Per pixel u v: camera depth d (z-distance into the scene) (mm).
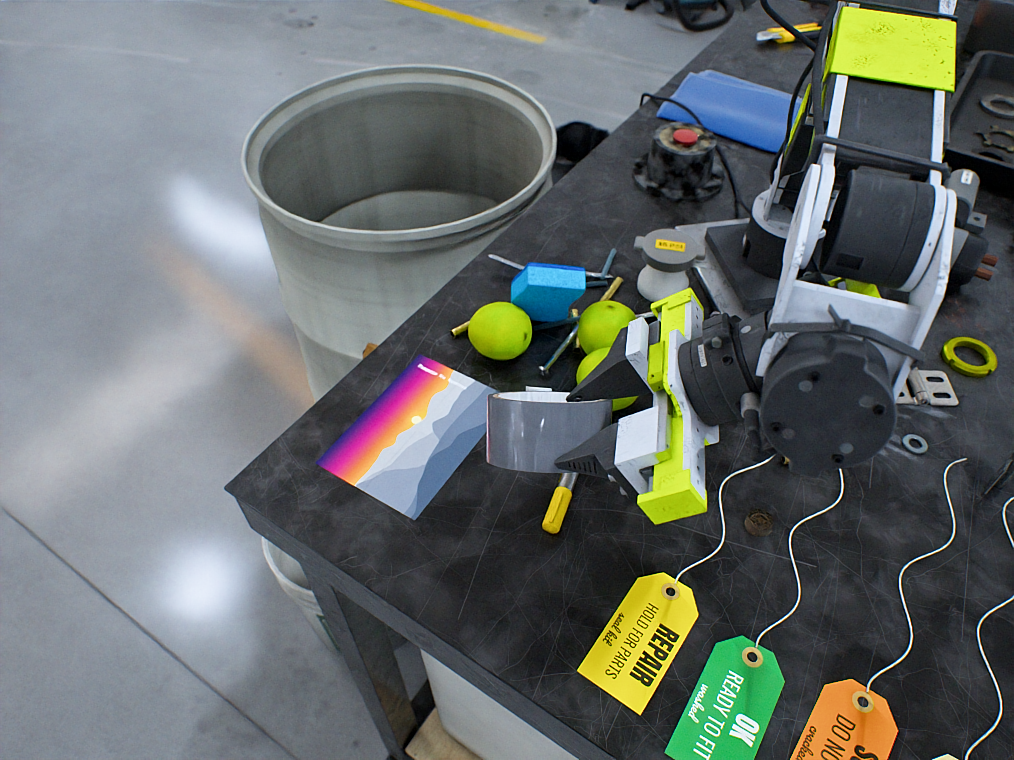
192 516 1853
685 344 461
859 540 685
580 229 999
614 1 3938
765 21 1435
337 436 769
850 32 457
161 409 2084
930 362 833
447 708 1184
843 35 456
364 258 1232
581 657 615
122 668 1600
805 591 652
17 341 2267
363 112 1594
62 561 1771
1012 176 1030
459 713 1158
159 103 3241
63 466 1956
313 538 690
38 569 1757
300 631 1654
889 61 439
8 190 2808
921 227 361
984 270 877
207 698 1558
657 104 1222
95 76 3417
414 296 1282
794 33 596
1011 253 961
